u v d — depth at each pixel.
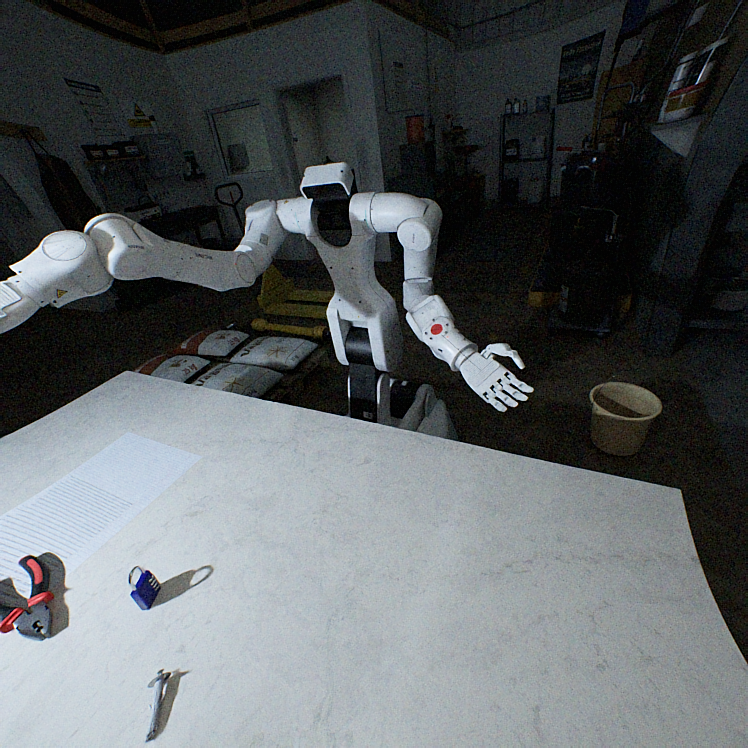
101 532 0.788
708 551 1.409
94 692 0.565
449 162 6.454
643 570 0.601
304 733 0.486
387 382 1.372
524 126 6.446
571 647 0.526
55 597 0.687
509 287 3.816
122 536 0.774
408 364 2.774
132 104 4.681
